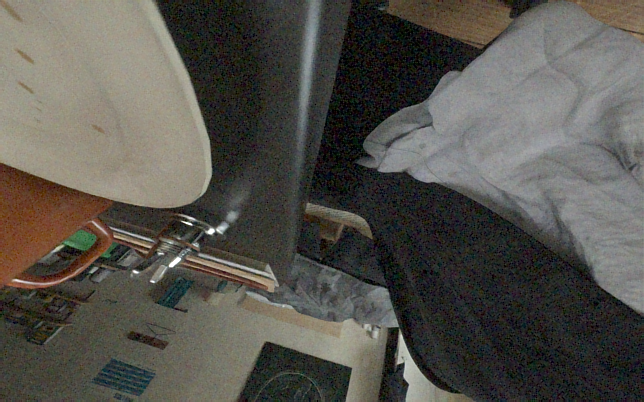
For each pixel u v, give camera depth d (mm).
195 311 2789
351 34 246
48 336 2364
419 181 345
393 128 331
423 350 341
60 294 2599
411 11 498
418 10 493
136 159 65
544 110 217
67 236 136
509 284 235
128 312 2678
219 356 2543
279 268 238
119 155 71
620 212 189
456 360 271
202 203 121
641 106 191
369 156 394
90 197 135
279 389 2422
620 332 156
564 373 180
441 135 274
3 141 85
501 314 234
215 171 85
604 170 207
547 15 198
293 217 110
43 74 56
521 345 210
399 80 275
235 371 2480
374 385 2574
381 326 2986
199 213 128
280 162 69
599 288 174
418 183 347
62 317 2553
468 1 461
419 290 359
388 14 239
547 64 215
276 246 160
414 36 238
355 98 311
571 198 207
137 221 219
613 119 200
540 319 205
